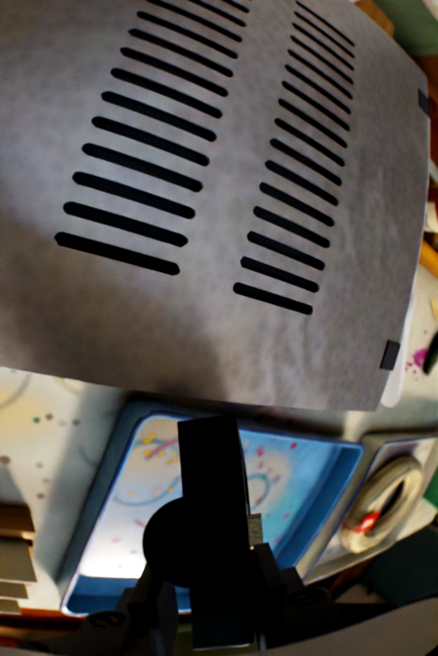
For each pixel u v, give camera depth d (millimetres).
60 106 102
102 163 110
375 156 152
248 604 85
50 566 330
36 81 97
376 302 166
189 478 111
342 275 154
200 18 118
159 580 95
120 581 361
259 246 135
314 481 440
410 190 166
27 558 255
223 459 112
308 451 420
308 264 155
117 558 352
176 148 126
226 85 119
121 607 88
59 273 112
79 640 60
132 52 113
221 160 124
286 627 56
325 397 164
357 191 150
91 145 116
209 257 129
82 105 104
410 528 691
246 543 97
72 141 106
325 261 149
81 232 112
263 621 74
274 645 65
